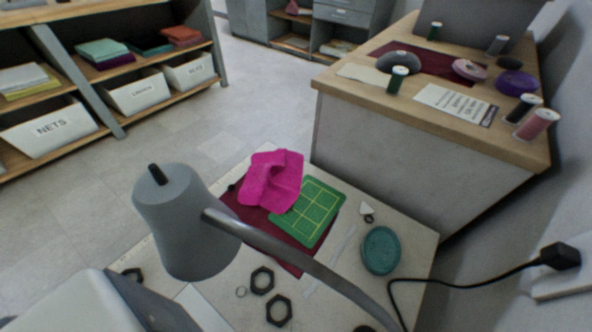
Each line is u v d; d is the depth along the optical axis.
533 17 0.583
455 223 0.528
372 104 0.462
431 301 0.542
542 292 0.271
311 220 0.523
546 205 0.353
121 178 1.534
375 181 0.604
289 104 2.250
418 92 0.486
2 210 1.339
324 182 0.607
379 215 0.541
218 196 0.565
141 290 0.220
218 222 0.172
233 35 3.578
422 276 0.448
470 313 0.387
